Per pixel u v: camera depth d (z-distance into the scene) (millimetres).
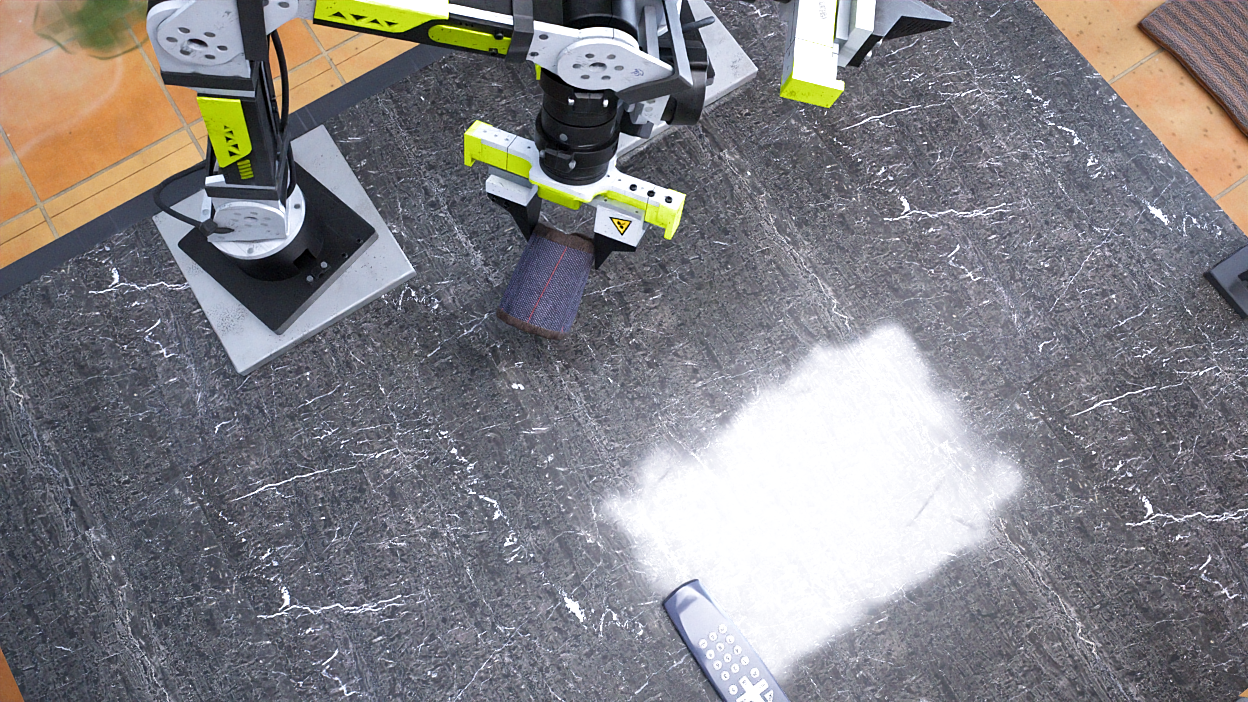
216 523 874
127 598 853
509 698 832
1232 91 1954
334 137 992
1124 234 969
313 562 865
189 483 884
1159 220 975
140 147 1897
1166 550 876
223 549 867
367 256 936
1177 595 865
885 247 962
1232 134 1935
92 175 1880
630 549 871
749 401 913
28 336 924
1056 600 862
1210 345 936
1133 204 980
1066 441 906
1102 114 1010
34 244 1834
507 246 958
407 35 564
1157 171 991
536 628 850
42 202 1862
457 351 925
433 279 946
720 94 1002
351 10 535
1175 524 884
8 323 928
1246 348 935
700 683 838
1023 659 847
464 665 840
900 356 929
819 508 884
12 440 894
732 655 825
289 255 874
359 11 537
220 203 779
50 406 904
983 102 1013
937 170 988
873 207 975
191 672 836
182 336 926
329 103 1007
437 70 1017
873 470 895
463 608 854
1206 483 895
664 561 868
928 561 871
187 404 906
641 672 840
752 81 1017
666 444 900
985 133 1002
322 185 941
